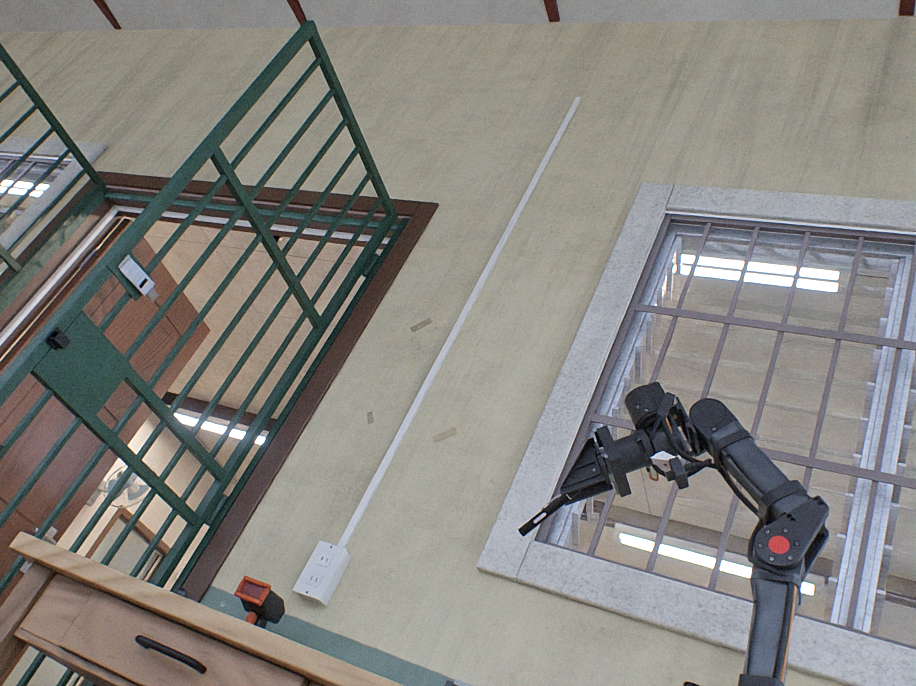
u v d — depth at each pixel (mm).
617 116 2577
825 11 2586
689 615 1556
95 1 3895
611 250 2227
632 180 2377
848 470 1676
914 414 3701
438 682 1625
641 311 2079
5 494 2964
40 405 1573
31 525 3087
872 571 1591
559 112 2670
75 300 1599
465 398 2046
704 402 1362
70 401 1620
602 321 2056
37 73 3965
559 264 2246
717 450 1297
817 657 1453
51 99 3744
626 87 2657
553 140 2568
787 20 2650
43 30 4267
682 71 2631
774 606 1120
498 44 3023
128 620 1180
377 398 2122
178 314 3544
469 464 1922
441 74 3000
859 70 2410
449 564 1777
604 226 2291
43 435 3060
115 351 1695
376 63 3172
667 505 1738
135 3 3832
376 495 1937
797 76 2467
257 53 3486
